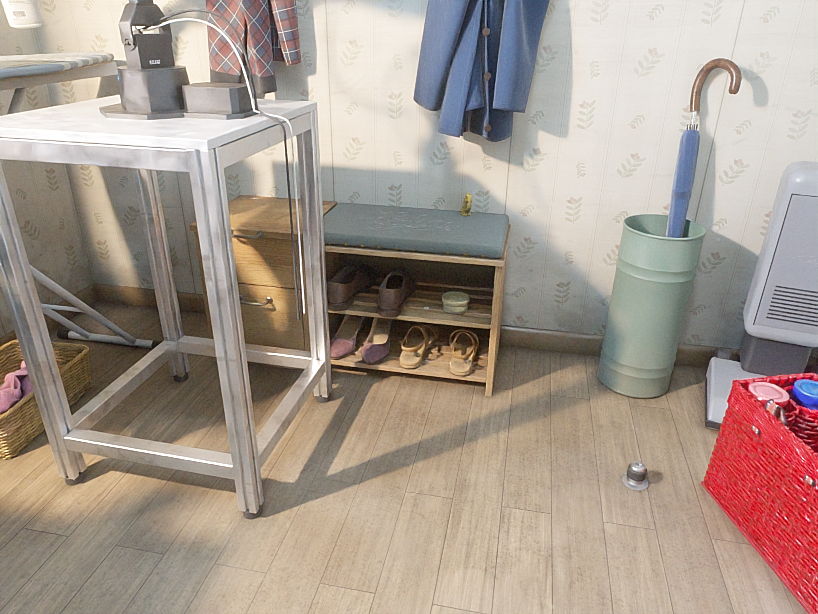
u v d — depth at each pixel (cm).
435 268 190.0
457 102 152.4
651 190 169.3
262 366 184.6
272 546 122.6
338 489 137.4
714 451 135.5
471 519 129.8
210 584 114.3
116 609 109.3
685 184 159.2
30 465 143.3
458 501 134.6
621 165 168.1
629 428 159.2
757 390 124.4
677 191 160.5
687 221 164.4
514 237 183.0
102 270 218.8
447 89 154.1
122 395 149.6
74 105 125.7
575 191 173.6
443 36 148.8
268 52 162.2
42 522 127.5
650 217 168.8
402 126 175.5
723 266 174.3
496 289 157.0
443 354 183.2
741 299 177.3
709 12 148.9
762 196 164.3
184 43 177.9
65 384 174.3
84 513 129.9
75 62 149.5
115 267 217.1
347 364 177.3
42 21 145.4
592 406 167.9
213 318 108.4
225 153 100.2
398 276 187.6
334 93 175.4
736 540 125.5
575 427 159.2
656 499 135.9
